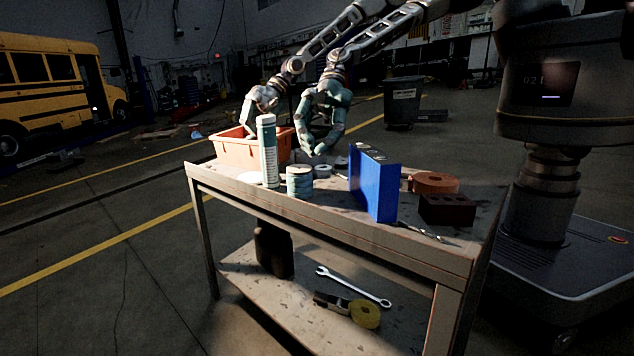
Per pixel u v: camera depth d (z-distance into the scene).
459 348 0.758
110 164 4.381
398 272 0.474
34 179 4.257
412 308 1.076
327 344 0.804
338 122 0.723
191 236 1.890
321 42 0.903
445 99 5.024
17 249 2.108
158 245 1.847
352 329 0.836
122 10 10.986
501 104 0.926
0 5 8.631
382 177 0.506
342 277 1.049
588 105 0.713
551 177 0.871
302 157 0.917
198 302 1.303
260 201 0.735
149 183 3.142
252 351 1.022
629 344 0.792
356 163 0.622
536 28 0.768
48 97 5.772
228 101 12.756
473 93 5.153
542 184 0.896
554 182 0.871
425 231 0.476
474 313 0.700
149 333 1.175
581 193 1.580
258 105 0.945
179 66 12.803
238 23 14.163
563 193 0.866
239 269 1.195
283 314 0.933
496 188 0.583
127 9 11.100
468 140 2.775
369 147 0.603
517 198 0.972
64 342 1.194
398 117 3.446
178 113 8.427
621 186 1.568
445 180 0.591
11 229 2.507
